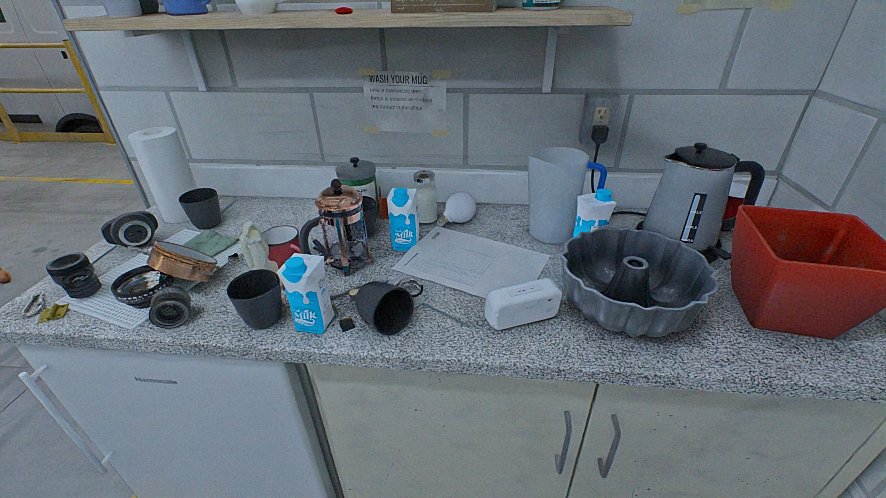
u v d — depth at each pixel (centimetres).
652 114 102.5
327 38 100.7
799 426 72.9
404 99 106.3
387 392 79.3
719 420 74.1
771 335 73.4
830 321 68.9
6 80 452.4
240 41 103.0
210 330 76.9
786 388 65.6
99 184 357.6
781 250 80.3
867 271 61.3
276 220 111.7
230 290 74.1
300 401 85.6
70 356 81.6
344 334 75.4
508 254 96.0
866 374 66.0
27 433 159.9
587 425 79.0
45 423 163.5
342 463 94.6
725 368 67.5
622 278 76.2
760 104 98.8
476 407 79.0
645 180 109.5
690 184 84.9
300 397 85.6
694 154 86.1
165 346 75.4
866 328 74.4
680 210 87.7
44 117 471.8
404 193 90.0
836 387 64.4
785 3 87.6
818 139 94.3
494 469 89.7
